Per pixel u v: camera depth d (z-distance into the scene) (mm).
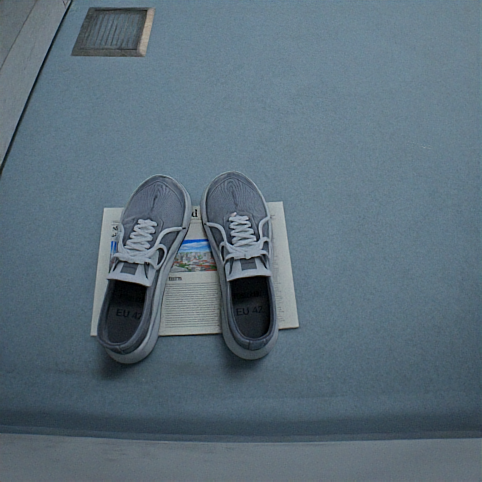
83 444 294
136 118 692
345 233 564
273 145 662
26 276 509
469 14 916
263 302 464
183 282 508
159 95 727
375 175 627
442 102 730
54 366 439
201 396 425
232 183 548
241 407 416
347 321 483
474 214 580
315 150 657
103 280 505
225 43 819
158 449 290
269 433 332
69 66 770
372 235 561
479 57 816
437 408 410
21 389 420
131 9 881
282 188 611
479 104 728
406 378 437
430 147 663
